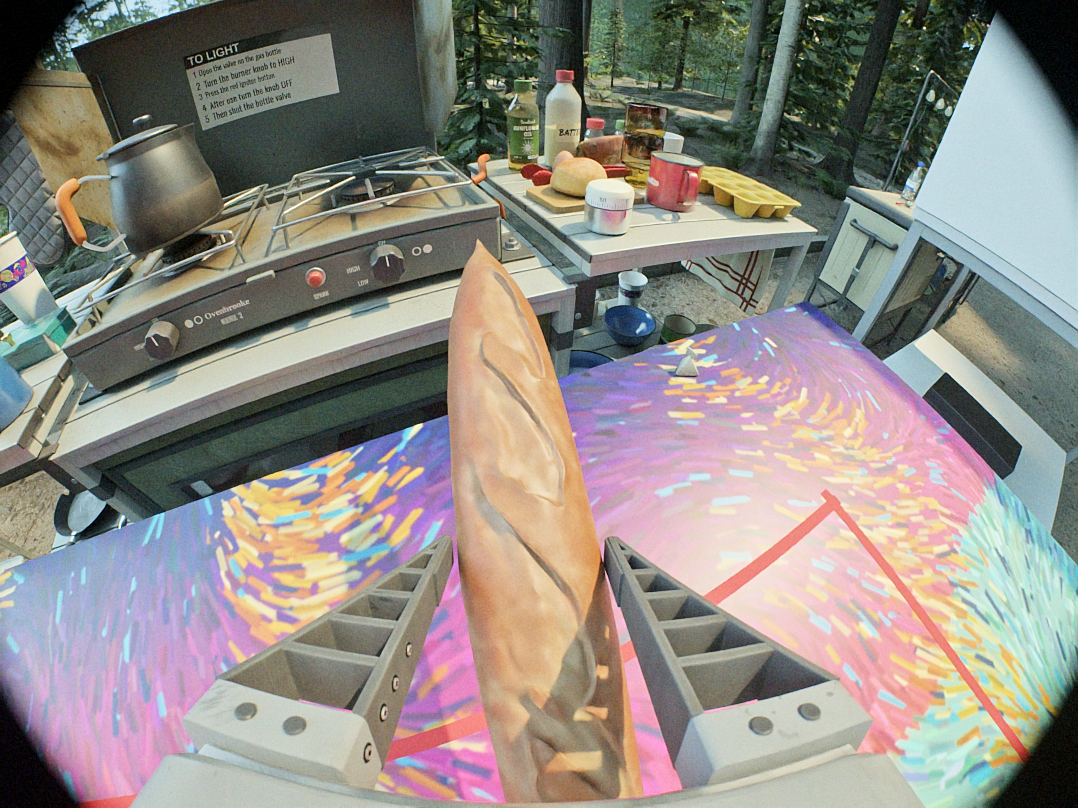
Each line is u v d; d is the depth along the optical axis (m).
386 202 0.466
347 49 0.455
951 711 0.172
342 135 0.553
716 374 0.447
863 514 0.313
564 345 0.520
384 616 0.098
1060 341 2.204
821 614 0.252
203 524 0.295
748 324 0.524
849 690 0.206
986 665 0.188
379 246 0.387
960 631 0.215
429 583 0.108
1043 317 0.443
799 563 0.286
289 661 0.068
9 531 0.826
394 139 0.598
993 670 0.183
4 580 0.203
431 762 0.192
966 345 1.872
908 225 1.048
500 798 0.178
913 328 1.934
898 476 0.341
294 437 0.441
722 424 0.394
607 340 1.021
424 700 0.221
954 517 0.298
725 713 0.054
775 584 0.275
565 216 0.515
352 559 0.290
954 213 0.560
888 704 0.191
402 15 0.450
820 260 1.500
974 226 0.526
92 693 0.168
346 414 0.456
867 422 0.397
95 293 0.442
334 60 0.459
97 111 0.292
